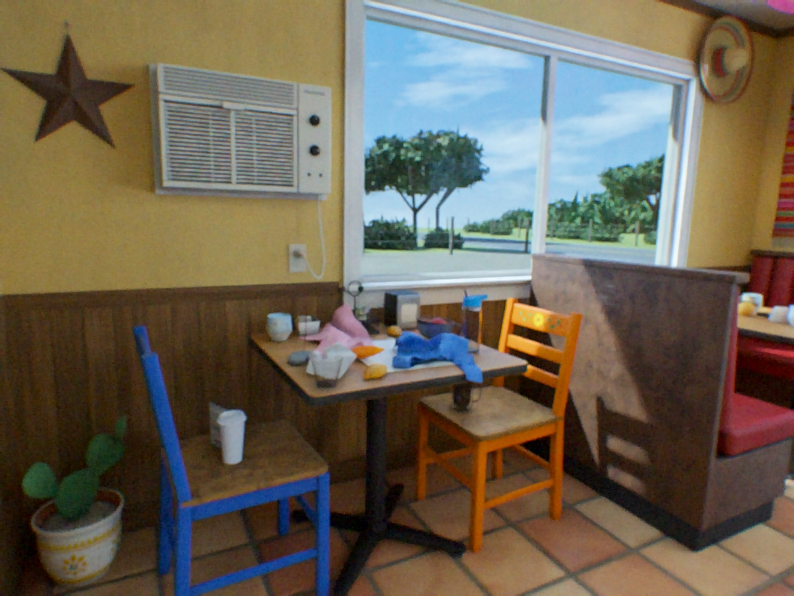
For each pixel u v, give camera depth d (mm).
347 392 1345
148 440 1908
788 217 3311
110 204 1743
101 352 1794
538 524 2024
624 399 2109
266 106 1806
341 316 1951
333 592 1594
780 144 3341
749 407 2098
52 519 1659
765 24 3221
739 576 1750
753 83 3279
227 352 1994
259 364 2060
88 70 1659
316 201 2072
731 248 3433
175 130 1685
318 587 1578
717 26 3005
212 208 1895
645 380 2015
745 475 1929
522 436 1891
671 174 3147
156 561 1766
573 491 2277
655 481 1997
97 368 1795
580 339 2307
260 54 1893
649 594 1656
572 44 2541
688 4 2888
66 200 1684
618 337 2121
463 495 2224
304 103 1864
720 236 3357
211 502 1378
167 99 1661
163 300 1859
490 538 1928
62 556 1562
